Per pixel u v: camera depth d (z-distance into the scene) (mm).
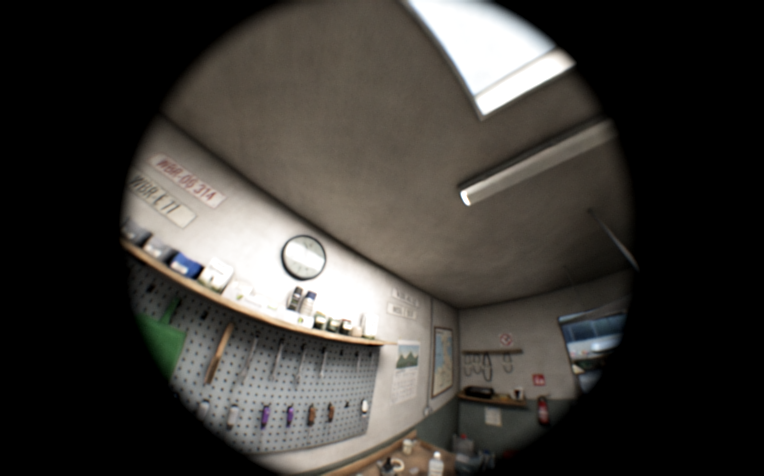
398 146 498
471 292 1644
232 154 555
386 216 813
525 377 1089
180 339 233
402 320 1277
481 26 292
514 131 348
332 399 553
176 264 275
